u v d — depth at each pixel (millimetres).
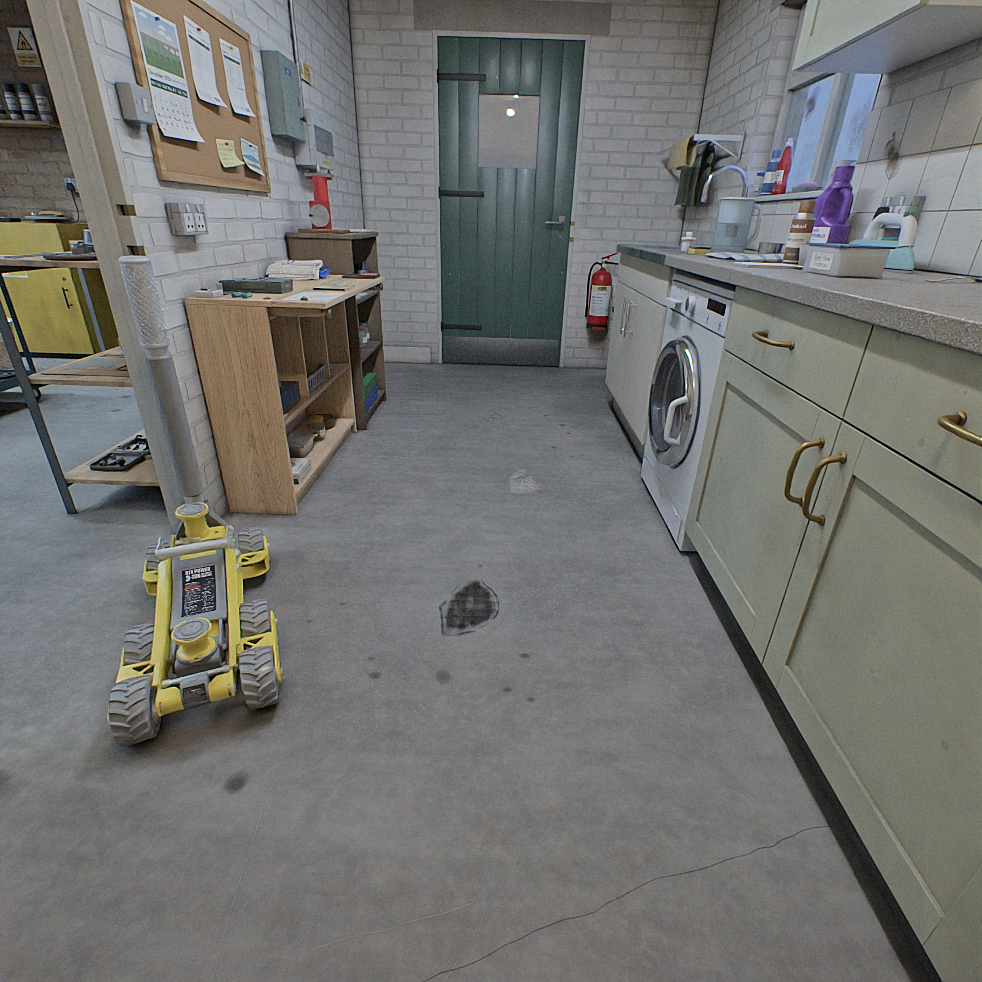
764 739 1183
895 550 831
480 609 1547
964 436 652
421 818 1005
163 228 1572
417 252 3823
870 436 895
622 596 1623
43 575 1633
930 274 1419
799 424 1098
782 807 1045
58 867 913
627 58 3314
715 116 3180
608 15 3225
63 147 3734
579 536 1927
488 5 3215
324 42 2844
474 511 2069
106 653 1355
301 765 1095
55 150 3749
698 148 3169
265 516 1989
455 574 1699
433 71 3361
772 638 1174
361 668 1334
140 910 861
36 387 1807
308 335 2281
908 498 798
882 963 827
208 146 1771
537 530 1955
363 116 3475
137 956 808
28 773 1063
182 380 1694
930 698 755
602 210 3682
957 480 714
